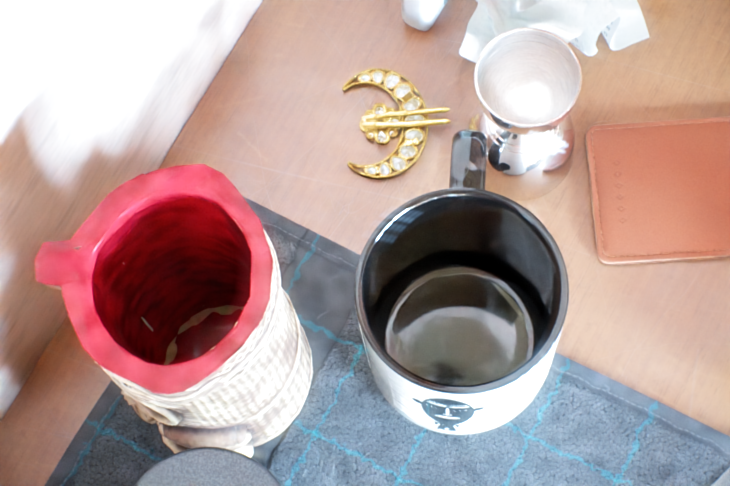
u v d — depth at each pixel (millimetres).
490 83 613
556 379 636
